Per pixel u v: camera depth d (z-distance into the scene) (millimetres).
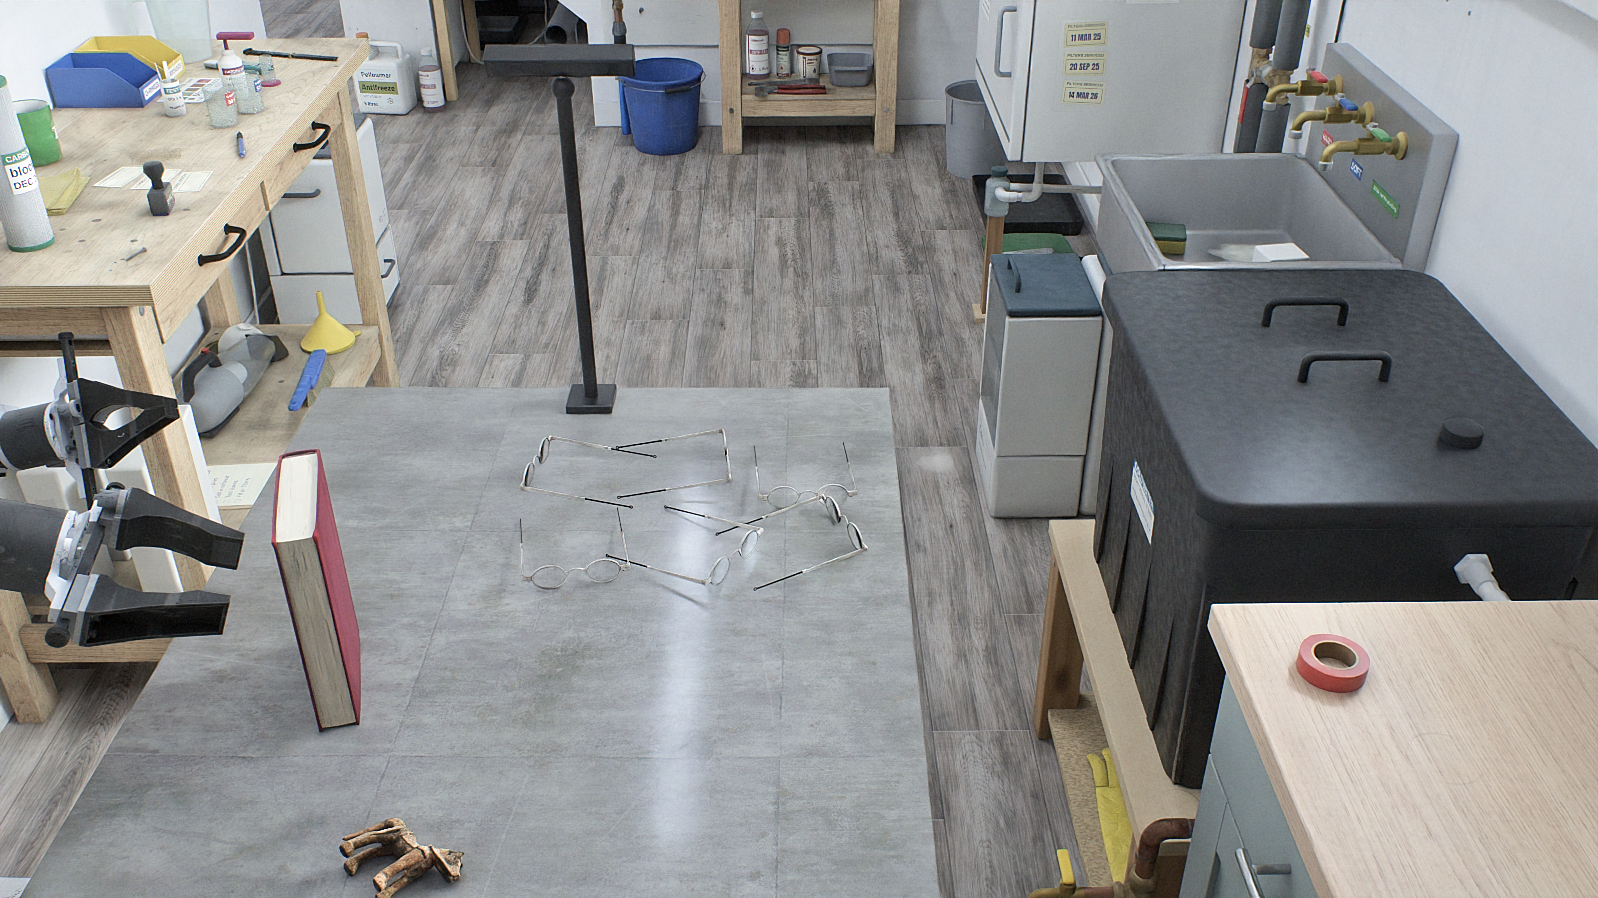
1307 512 1499
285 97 2707
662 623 1462
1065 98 3001
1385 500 1500
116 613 875
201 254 2294
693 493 1668
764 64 4894
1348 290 1939
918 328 3758
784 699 1363
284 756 1298
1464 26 1980
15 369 2519
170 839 1213
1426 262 2103
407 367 3577
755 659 1413
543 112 5269
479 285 3988
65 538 875
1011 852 2218
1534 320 1802
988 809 2296
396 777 1275
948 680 2563
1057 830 2257
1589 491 1514
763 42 4852
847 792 1259
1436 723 1245
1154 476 1783
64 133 2534
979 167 4654
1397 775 1191
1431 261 2087
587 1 4898
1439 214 2060
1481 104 1933
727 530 1597
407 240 4258
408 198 4545
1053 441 2894
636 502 1652
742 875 1179
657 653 1421
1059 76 2975
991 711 2493
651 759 1294
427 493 1669
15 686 2422
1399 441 1602
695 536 1594
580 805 1246
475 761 1292
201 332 3325
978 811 2292
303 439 1774
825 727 1330
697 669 1400
